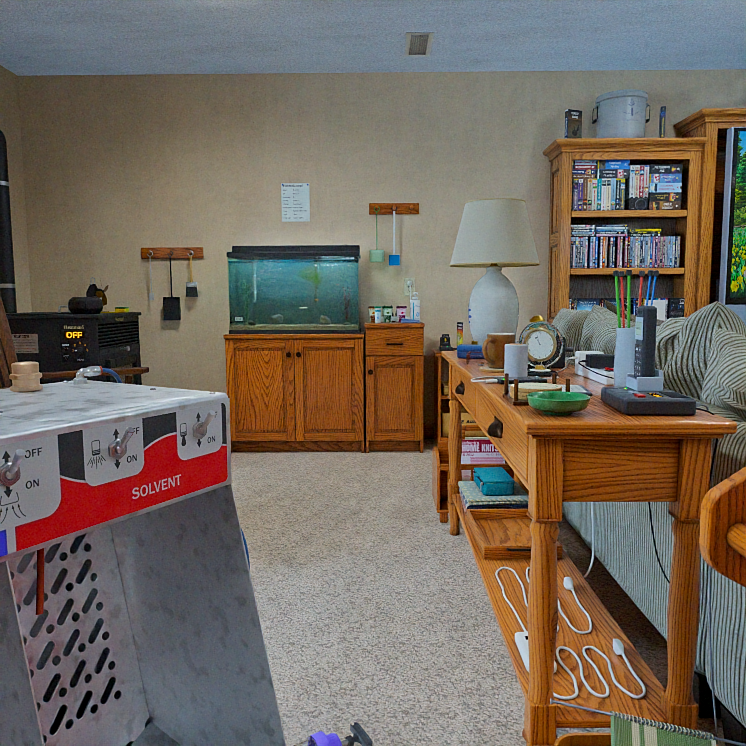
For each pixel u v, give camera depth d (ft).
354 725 4.482
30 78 13.622
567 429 3.555
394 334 12.695
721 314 5.426
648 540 5.267
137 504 1.845
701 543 2.069
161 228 13.918
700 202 12.807
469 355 6.598
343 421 12.892
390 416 12.872
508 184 13.752
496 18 10.963
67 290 14.076
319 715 4.818
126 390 2.198
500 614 5.174
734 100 13.529
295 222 13.878
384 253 13.927
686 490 3.688
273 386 12.832
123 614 2.496
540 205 13.790
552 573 3.759
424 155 13.706
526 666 4.359
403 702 4.968
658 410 3.715
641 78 13.502
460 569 7.400
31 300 14.106
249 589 2.171
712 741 3.282
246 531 8.650
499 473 7.851
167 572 2.376
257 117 13.659
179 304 13.854
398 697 5.030
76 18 10.876
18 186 13.632
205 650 2.310
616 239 13.099
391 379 12.795
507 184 13.752
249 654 2.199
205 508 2.243
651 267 13.064
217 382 14.254
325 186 13.793
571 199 12.847
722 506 2.016
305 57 12.685
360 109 13.622
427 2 10.357
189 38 11.733
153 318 14.121
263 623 6.191
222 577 2.232
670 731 3.339
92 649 2.368
